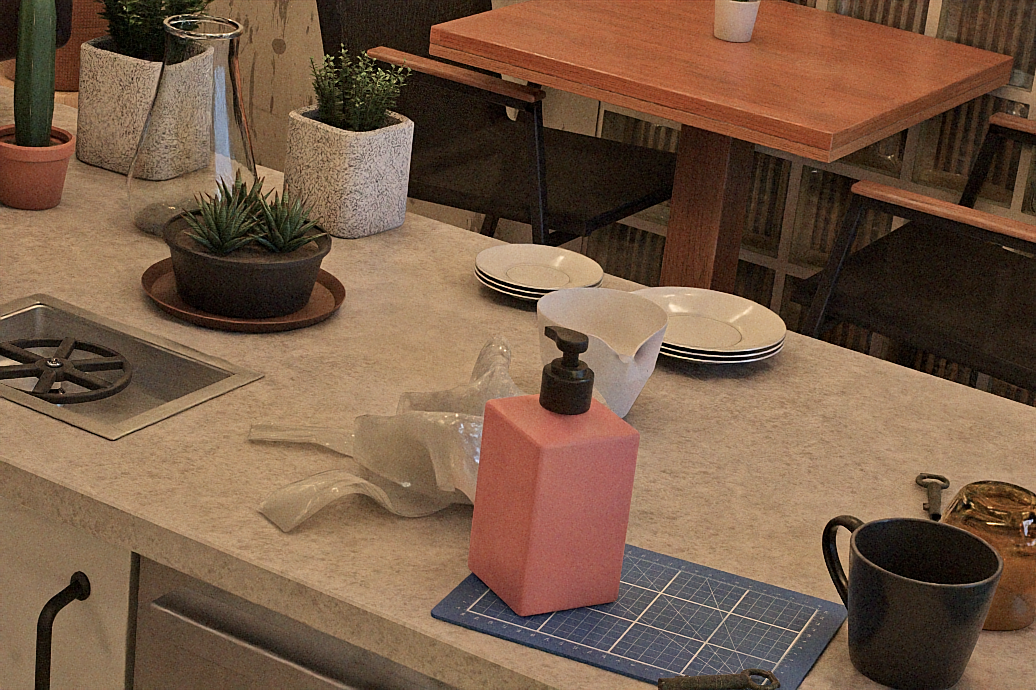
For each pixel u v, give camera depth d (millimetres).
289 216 2065
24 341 1983
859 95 3588
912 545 1625
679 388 2019
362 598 1613
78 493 1720
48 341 1992
